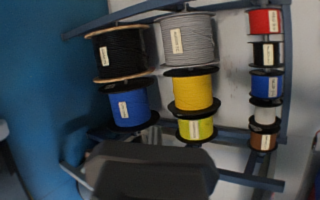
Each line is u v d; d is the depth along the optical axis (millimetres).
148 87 1023
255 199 481
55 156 793
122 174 126
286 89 582
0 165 421
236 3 578
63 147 831
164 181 125
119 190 112
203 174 142
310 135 618
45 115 749
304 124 623
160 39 875
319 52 514
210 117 645
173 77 568
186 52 536
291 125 656
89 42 917
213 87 807
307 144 634
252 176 493
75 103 882
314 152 620
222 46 721
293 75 597
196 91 589
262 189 465
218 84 789
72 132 874
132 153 146
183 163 143
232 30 675
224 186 957
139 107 806
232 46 698
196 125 626
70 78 847
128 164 137
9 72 596
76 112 889
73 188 874
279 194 774
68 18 795
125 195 106
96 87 985
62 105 821
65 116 837
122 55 694
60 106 812
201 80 581
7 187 454
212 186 154
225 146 794
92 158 141
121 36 673
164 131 1008
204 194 117
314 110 584
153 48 916
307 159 649
